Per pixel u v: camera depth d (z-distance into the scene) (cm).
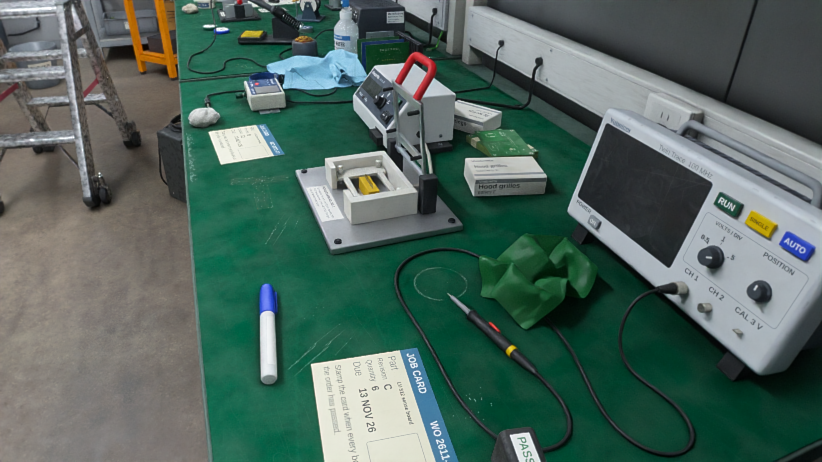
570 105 114.7
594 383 50.9
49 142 210.2
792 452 44.6
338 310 58.8
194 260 65.7
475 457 44.0
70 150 269.6
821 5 64.0
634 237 61.6
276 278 63.2
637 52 94.3
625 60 97.4
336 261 66.3
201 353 53.1
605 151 65.7
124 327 163.6
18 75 203.2
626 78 87.6
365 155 81.8
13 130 290.4
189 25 173.3
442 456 43.9
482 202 79.6
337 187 80.2
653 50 90.8
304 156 91.3
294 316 57.8
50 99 248.7
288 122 103.9
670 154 57.1
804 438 45.7
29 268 186.7
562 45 101.9
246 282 62.4
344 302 59.9
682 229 55.8
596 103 95.3
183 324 165.6
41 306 170.2
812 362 53.5
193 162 88.4
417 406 48.2
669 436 45.9
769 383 51.1
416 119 91.2
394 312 58.8
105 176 246.5
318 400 48.4
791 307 45.6
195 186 81.5
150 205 225.4
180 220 216.0
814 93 67.0
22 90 241.5
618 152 63.8
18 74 203.1
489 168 82.2
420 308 59.4
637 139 61.2
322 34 165.2
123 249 198.1
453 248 68.8
